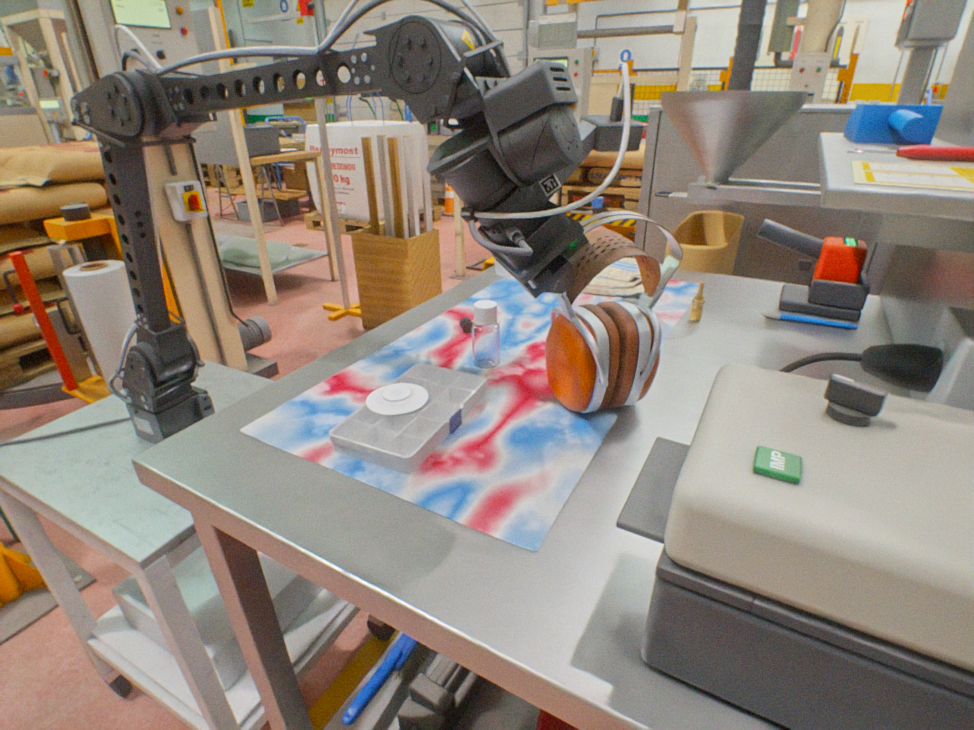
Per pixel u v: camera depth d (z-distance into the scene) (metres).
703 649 0.294
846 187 0.341
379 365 0.707
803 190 1.185
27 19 4.988
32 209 2.214
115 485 0.778
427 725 0.801
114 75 0.545
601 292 0.940
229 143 2.954
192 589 1.016
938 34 0.958
